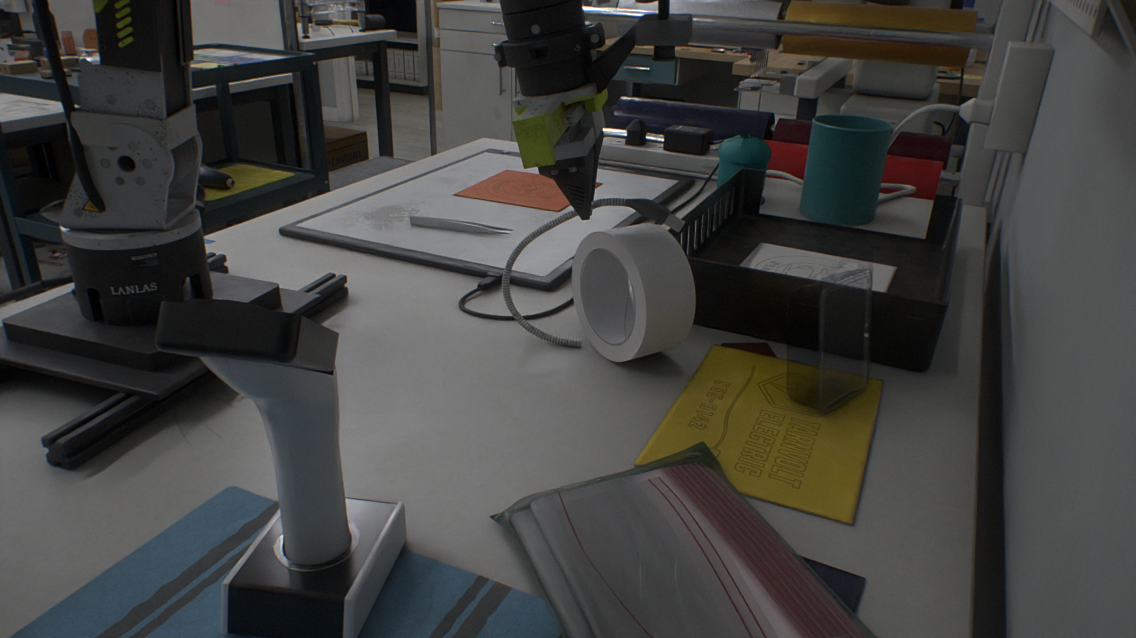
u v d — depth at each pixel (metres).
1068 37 0.814
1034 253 0.692
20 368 0.622
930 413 0.617
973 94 2.201
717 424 0.589
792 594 0.418
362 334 0.706
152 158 0.573
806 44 1.440
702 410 0.606
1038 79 0.939
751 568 0.432
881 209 1.102
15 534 0.462
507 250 0.880
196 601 0.419
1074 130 0.625
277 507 0.490
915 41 1.208
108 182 0.578
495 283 0.811
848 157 0.995
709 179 1.173
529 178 1.143
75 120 0.556
